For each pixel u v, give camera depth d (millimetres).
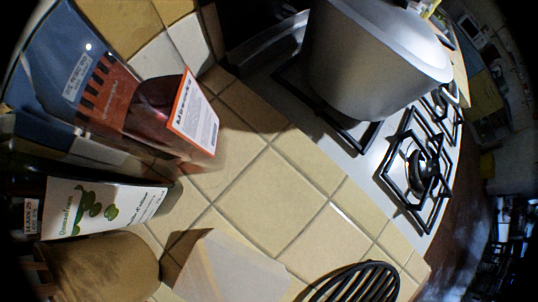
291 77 285
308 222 193
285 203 197
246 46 226
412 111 266
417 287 160
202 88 229
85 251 74
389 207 238
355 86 162
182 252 177
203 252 138
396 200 241
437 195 243
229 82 232
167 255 174
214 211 192
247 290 132
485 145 1134
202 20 153
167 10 105
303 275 176
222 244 149
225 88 229
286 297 167
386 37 93
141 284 115
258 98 227
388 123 274
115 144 168
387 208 238
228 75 235
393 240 186
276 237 188
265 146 212
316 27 147
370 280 157
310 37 171
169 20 117
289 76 285
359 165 253
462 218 1018
